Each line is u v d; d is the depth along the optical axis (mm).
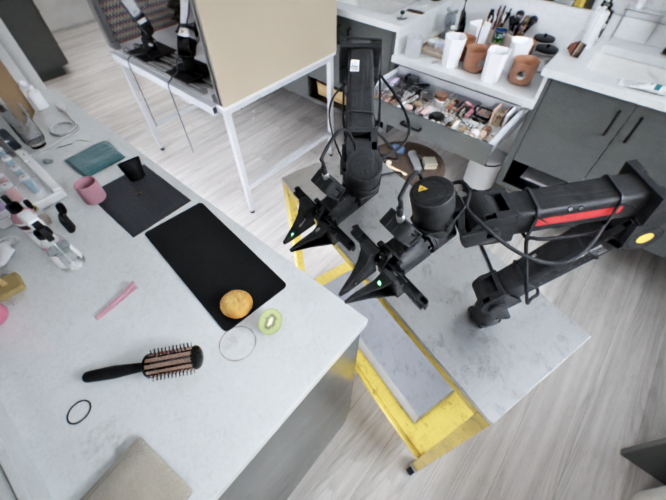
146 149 2677
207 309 830
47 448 652
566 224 521
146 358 708
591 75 1466
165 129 2849
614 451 1386
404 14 1934
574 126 1594
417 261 522
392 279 490
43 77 3357
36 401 705
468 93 1806
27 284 884
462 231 511
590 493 1301
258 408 695
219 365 750
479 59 1750
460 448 1396
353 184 600
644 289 1860
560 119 1614
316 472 1347
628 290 1857
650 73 1621
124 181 1131
